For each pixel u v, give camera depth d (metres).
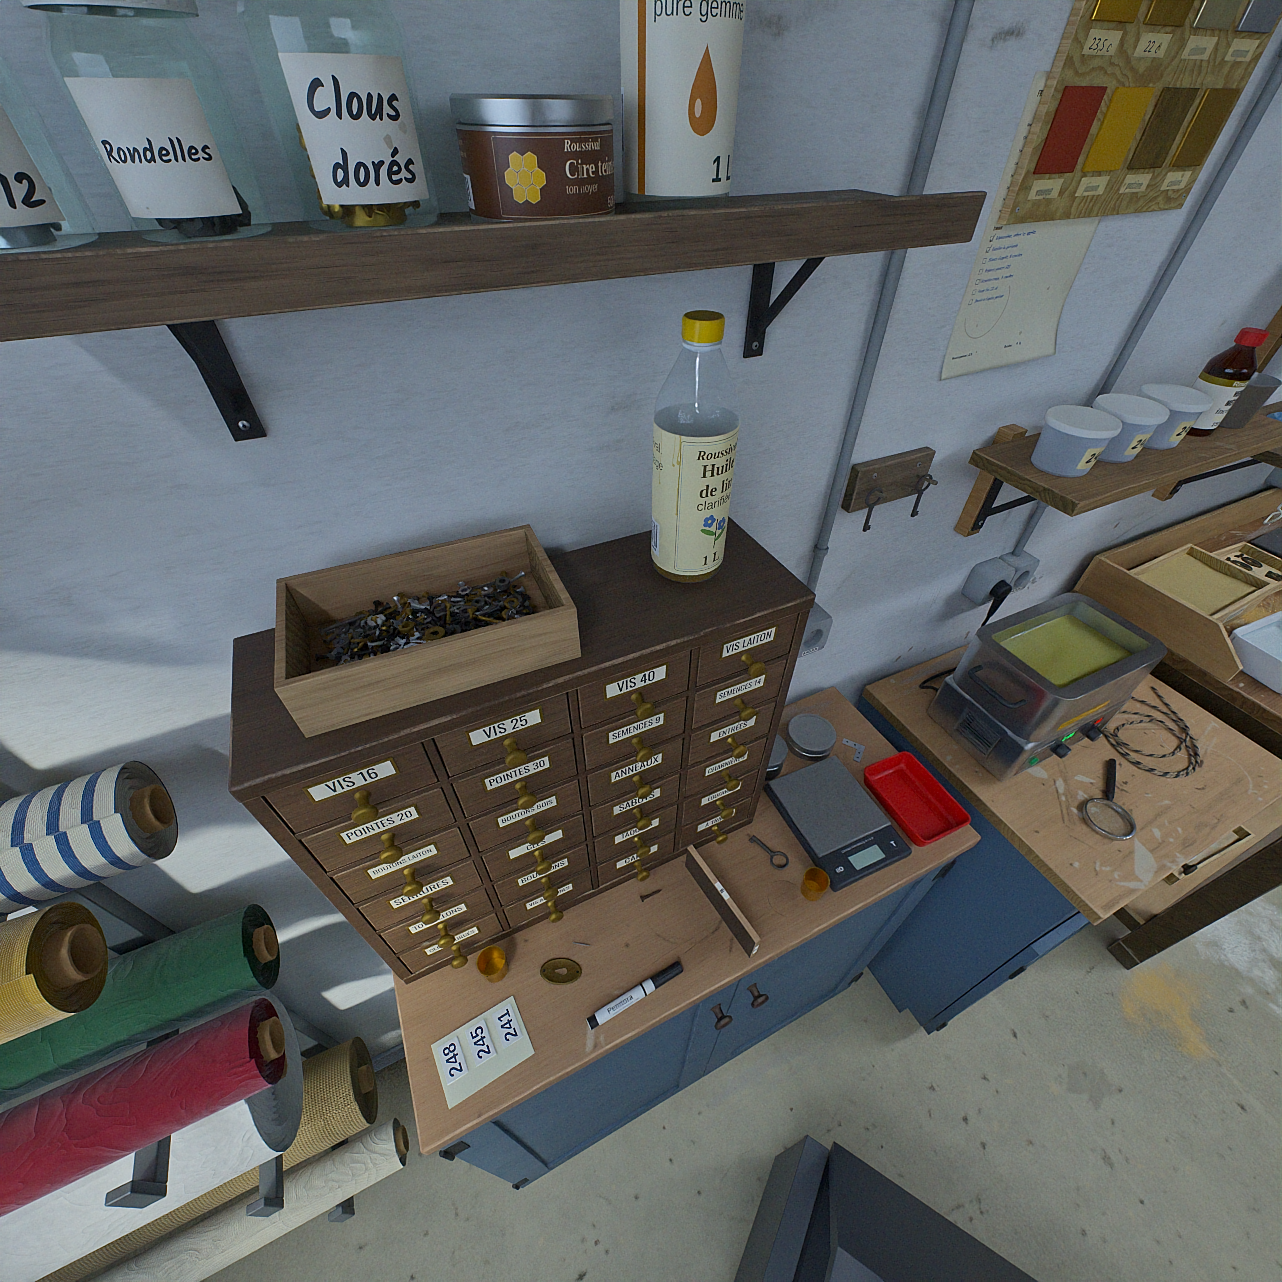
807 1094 1.423
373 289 0.331
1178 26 0.601
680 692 0.630
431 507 0.592
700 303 0.580
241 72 0.360
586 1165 1.326
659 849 0.863
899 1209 0.975
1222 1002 1.574
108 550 0.491
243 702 0.502
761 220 0.402
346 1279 1.197
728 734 0.732
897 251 0.623
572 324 0.540
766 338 0.638
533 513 0.649
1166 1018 1.546
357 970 1.114
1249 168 0.799
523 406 0.568
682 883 0.884
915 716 1.189
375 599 0.576
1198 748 1.127
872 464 0.821
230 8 0.343
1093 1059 1.479
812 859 0.899
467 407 0.545
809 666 1.136
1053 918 0.988
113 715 0.584
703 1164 1.329
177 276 0.293
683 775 0.748
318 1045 1.128
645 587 0.622
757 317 0.611
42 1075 0.639
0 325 0.277
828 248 0.436
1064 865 0.961
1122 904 0.915
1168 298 0.901
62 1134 0.580
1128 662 0.972
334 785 0.489
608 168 0.383
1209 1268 1.216
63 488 0.451
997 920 1.108
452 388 0.529
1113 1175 1.320
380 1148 1.041
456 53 0.396
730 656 0.624
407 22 0.377
